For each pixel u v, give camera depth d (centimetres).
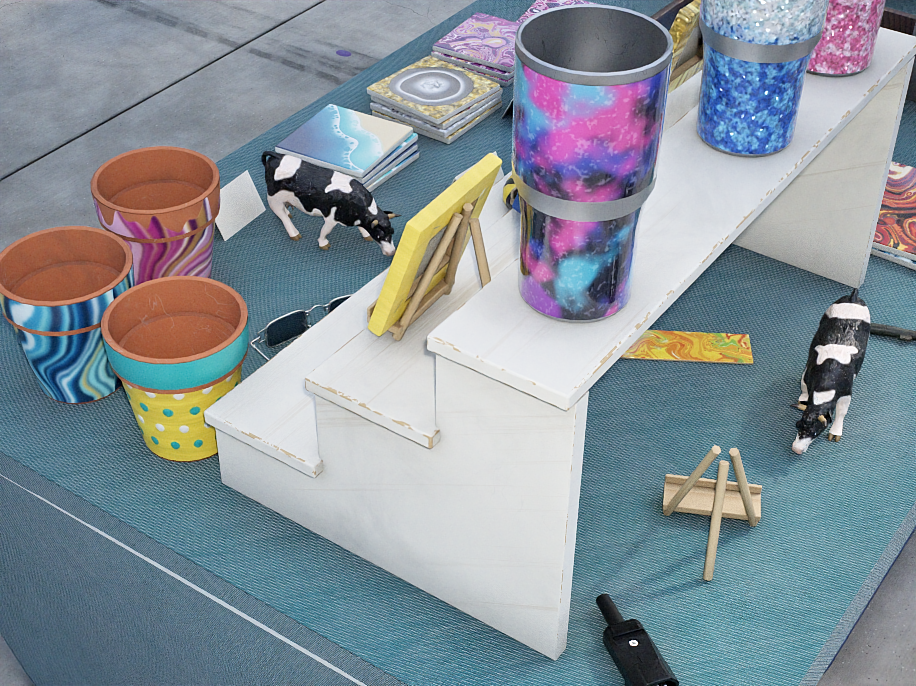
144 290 112.2
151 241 122.0
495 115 156.8
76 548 116.6
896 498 110.8
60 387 117.0
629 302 89.8
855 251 130.3
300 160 135.0
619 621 98.9
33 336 113.1
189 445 111.7
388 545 102.5
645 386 121.0
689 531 107.8
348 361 97.7
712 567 103.3
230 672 113.8
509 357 85.4
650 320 89.3
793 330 127.3
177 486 111.0
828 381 112.3
